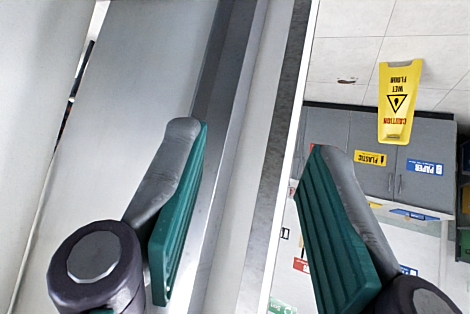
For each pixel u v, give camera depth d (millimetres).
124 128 536
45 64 569
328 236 63
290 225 3156
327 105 2854
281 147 389
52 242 528
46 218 555
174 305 381
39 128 558
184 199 57
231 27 487
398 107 1889
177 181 58
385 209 2673
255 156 403
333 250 60
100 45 654
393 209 2481
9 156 505
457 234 2466
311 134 2766
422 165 2295
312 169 79
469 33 1521
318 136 2730
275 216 388
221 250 383
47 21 572
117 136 538
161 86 527
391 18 1576
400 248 2668
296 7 448
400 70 1893
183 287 383
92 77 630
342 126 2661
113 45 632
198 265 337
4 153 497
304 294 2895
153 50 568
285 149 386
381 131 1950
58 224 535
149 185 56
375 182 2403
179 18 563
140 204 51
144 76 556
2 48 492
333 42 1921
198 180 80
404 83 1873
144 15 616
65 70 613
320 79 2453
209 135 440
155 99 524
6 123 500
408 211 2312
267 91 427
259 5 428
